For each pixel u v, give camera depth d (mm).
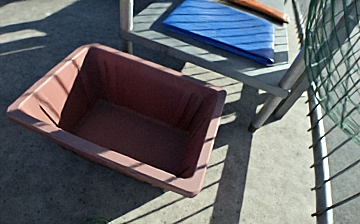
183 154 640
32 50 829
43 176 529
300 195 640
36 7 1058
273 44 716
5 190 483
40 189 507
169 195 568
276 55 702
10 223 439
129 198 543
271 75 617
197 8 770
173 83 598
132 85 645
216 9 815
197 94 597
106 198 531
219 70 612
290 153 741
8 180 500
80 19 1042
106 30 1014
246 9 926
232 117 799
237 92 899
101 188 544
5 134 577
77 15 1063
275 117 845
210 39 654
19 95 675
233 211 572
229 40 662
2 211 450
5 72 726
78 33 959
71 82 565
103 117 679
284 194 633
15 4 1054
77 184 537
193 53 610
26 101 439
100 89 691
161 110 675
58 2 1127
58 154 577
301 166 714
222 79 936
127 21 598
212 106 558
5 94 665
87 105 661
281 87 588
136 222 509
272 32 776
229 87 910
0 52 788
